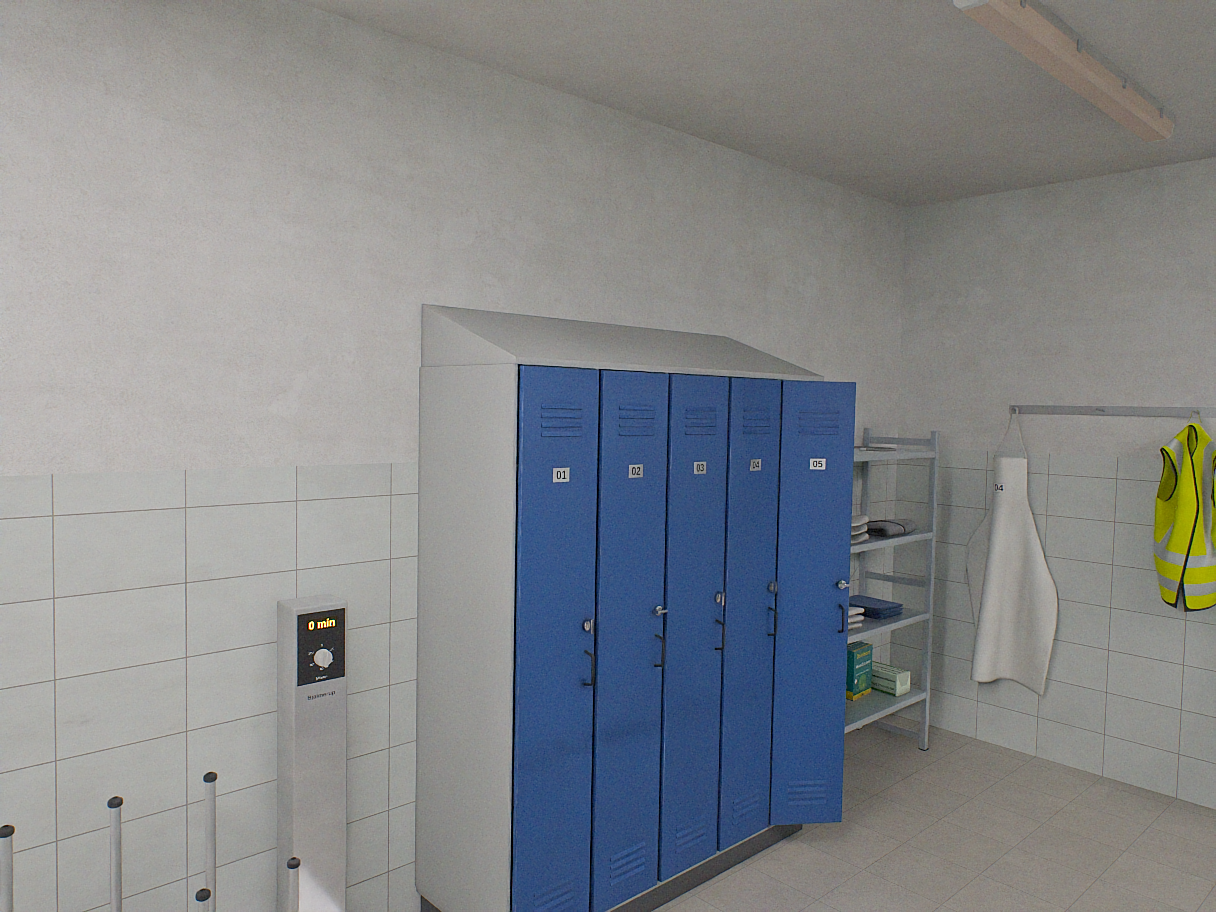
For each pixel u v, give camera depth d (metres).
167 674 2.285
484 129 2.872
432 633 2.719
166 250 2.233
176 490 2.278
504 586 2.435
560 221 3.110
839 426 3.232
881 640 4.798
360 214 2.589
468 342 2.553
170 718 2.295
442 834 2.699
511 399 2.395
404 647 2.763
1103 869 3.245
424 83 2.713
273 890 2.509
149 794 2.269
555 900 2.553
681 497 2.843
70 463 2.110
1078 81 2.667
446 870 2.686
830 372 4.328
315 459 2.532
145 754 2.258
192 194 2.269
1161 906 3.007
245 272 2.370
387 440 2.686
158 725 2.276
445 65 2.760
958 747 4.401
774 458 3.177
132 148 2.168
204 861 2.373
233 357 2.360
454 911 2.657
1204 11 2.383
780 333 4.031
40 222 2.044
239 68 2.333
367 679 2.680
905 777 4.027
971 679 4.295
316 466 2.535
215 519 2.348
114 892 2.102
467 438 2.556
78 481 2.124
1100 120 3.280
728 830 3.100
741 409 3.033
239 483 2.387
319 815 2.464
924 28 2.523
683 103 3.184
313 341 2.510
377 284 2.638
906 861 3.275
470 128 2.835
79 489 2.126
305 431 2.507
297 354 2.480
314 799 2.452
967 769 4.131
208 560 2.341
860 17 2.460
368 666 2.680
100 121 2.118
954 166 3.931
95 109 2.110
